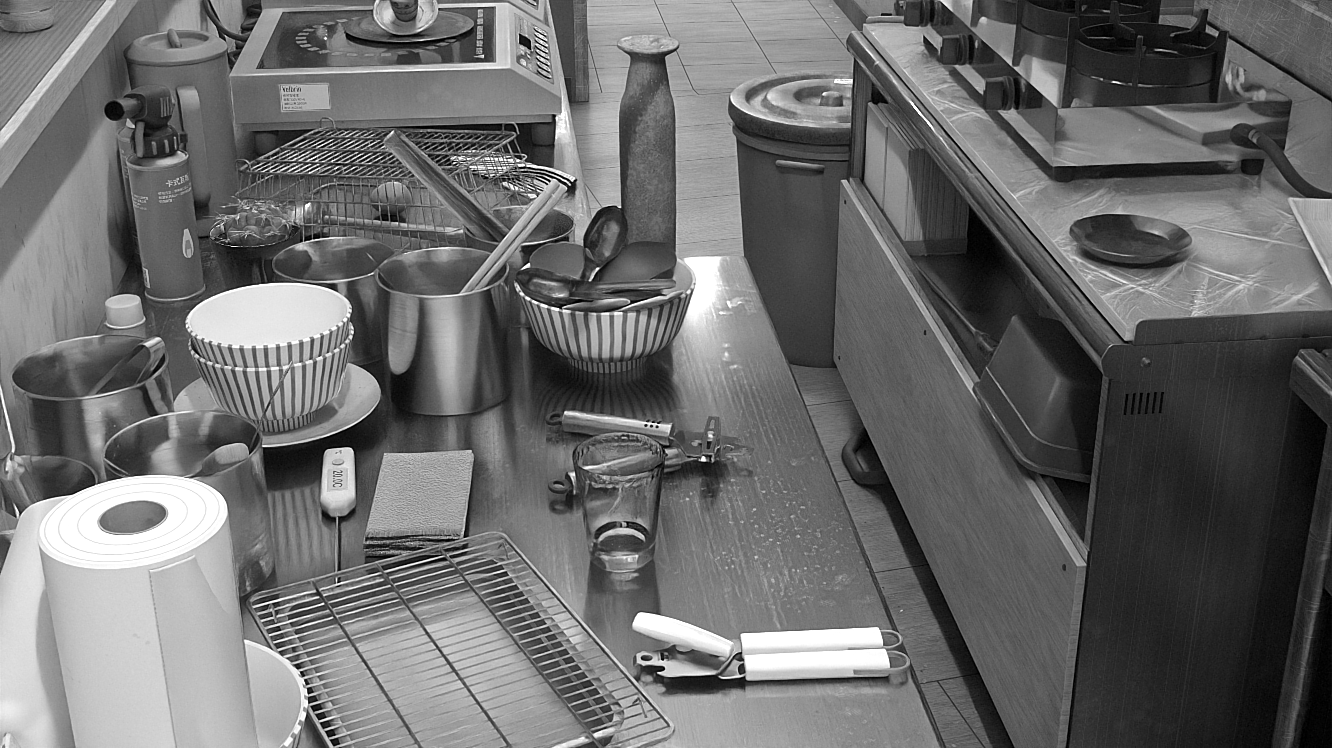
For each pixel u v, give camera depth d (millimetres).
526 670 1314
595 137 5172
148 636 1028
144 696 1044
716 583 1427
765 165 3524
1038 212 2218
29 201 1690
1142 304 1943
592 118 5348
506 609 1380
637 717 1262
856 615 1383
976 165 2439
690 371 1800
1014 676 2287
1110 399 1913
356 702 1278
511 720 1258
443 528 1469
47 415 1494
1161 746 2129
